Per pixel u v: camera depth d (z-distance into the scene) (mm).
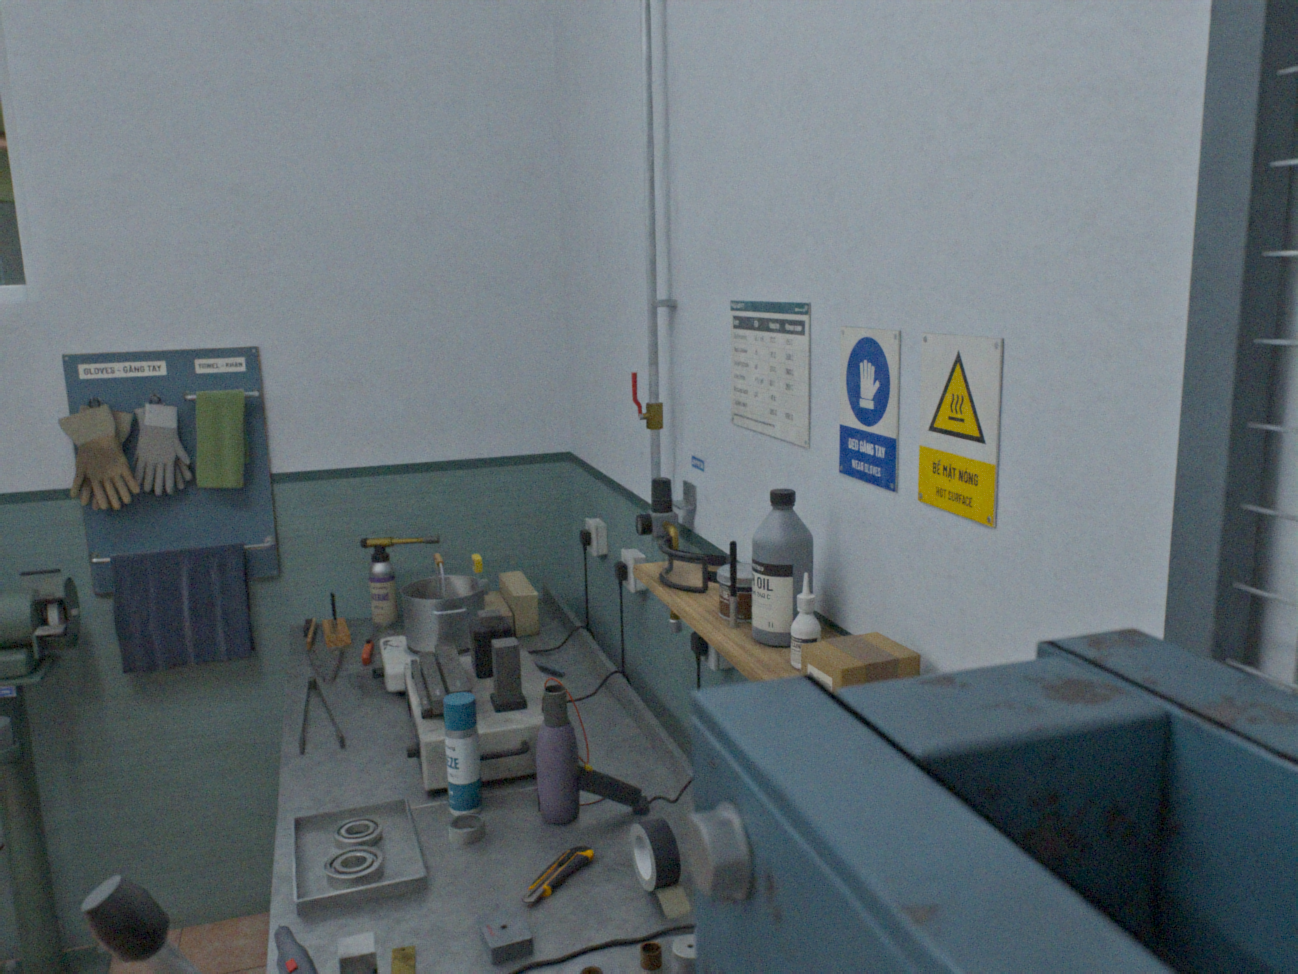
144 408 2658
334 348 2806
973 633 1169
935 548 1229
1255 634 808
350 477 2879
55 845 2825
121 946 580
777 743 342
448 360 2900
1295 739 335
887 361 1292
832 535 1481
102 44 2525
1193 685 380
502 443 2986
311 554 2885
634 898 1568
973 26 1081
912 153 1208
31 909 2630
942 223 1162
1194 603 798
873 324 1324
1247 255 731
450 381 2912
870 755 332
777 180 1560
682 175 1950
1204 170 757
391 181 2773
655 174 2100
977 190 1097
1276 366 771
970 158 1104
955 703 370
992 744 342
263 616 2878
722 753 361
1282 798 322
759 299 1658
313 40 2658
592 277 2641
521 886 1607
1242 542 777
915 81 1190
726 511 1873
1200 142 758
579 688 2378
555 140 2878
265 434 2776
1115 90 900
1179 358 857
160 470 2672
